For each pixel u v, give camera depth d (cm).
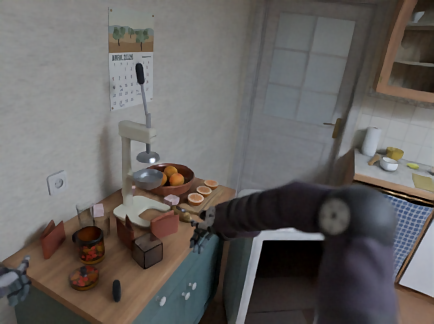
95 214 116.1
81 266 89.7
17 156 86.6
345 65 230.3
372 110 224.9
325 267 33.8
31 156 91.4
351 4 212.0
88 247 89.8
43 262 90.7
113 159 130.9
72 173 110.5
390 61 182.8
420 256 190.4
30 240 98.7
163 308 106.3
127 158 113.5
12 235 91.6
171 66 154.1
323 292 33.2
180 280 115.5
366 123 230.2
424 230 185.1
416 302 203.5
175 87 163.5
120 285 82.4
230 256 168.0
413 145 220.2
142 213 122.8
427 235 183.8
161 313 105.7
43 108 91.0
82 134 110.1
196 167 222.0
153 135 104.9
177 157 188.3
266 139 281.2
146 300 85.2
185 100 178.1
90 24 98.6
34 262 90.1
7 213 88.0
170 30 144.3
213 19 183.3
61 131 100.5
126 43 118.0
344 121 245.4
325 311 31.6
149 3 123.9
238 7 214.5
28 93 84.5
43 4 81.4
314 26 229.4
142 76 103.2
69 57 94.8
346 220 33.0
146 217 120.5
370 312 29.1
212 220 64.1
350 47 223.7
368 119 228.5
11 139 83.3
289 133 269.3
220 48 205.0
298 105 257.4
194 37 167.9
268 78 260.2
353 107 229.9
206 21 175.7
